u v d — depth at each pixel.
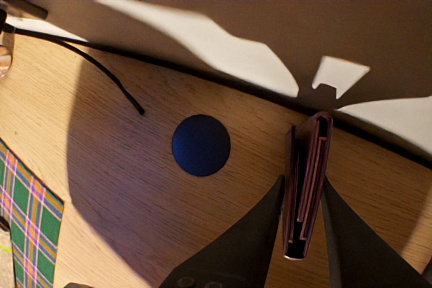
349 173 0.211
